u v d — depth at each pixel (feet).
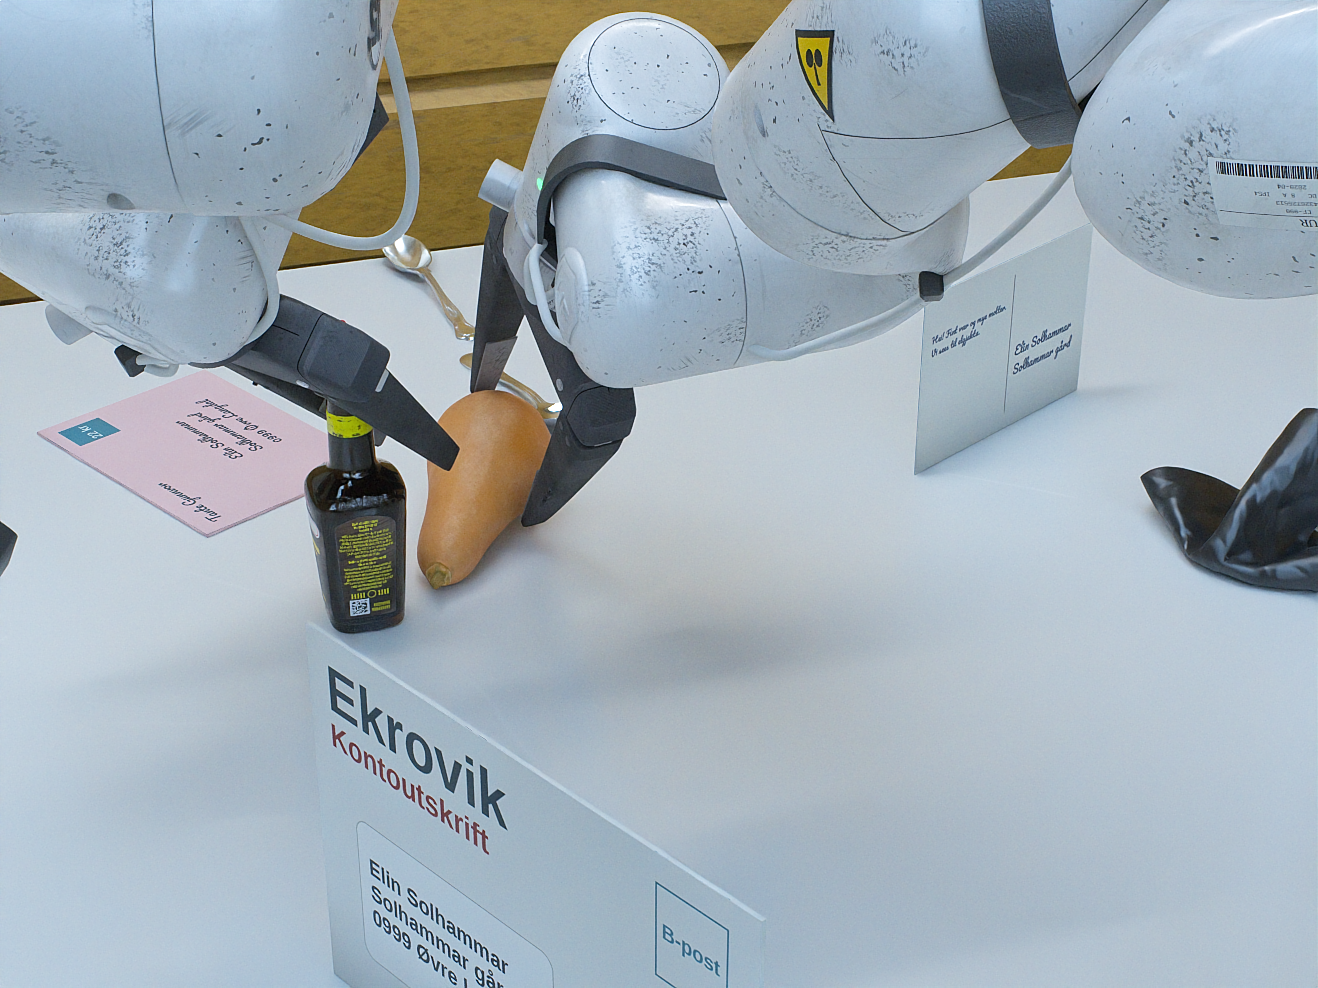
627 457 4.260
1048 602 3.827
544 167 3.170
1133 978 3.023
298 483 4.155
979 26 2.150
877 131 2.285
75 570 3.907
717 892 2.332
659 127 3.031
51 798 3.354
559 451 3.645
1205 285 1.980
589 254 2.960
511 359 4.615
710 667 3.656
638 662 3.668
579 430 3.525
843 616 3.788
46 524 4.041
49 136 1.573
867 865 3.225
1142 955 3.062
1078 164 1.975
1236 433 4.349
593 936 2.530
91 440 4.295
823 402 4.455
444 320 4.773
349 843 2.873
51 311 3.182
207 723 3.519
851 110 2.290
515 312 3.828
